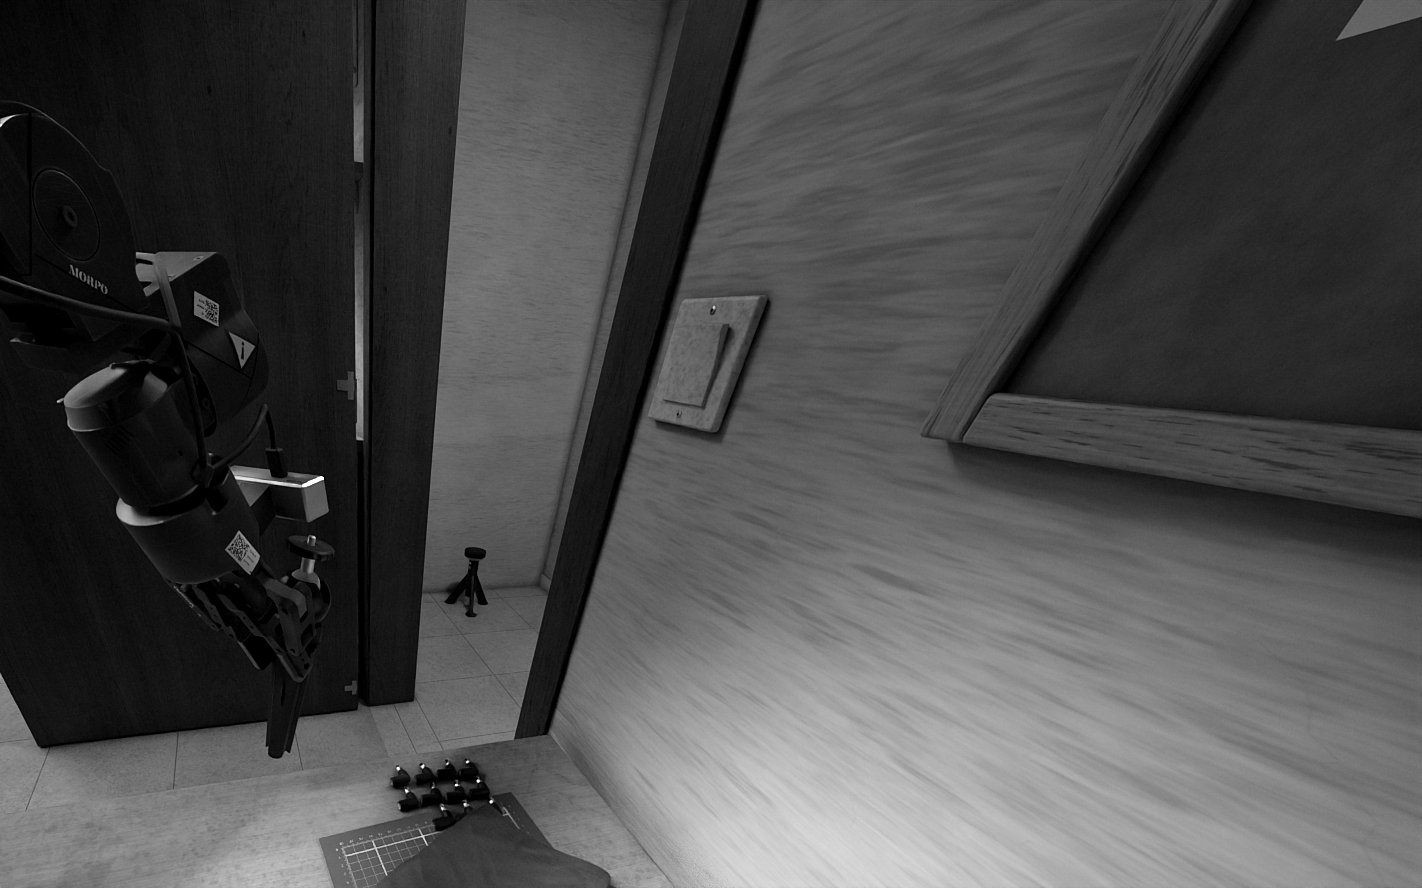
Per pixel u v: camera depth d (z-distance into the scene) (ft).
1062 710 0.837
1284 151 0.585
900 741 1.059
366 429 4.736
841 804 1.187
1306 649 0.635
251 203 3.548
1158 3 0.672
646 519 1.642
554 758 2.067
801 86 1.071
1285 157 0.585
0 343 3.612
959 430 0.858
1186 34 0.618
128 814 1.695
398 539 5.356
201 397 0.939
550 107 6.193
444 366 7.524
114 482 0.942
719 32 1.191
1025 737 0.882
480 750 2.078
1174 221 0.657
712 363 1.302
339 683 6.169
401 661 6.302
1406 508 0.537
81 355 0.768
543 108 6.181
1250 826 0.688
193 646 5.365
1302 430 0.584
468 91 5.920
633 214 6.858
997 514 0.879
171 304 0.804
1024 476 0.843
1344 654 0.613
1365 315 0.556
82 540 4.489
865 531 1.068
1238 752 0.689
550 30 5.815
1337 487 0.569
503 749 2.092
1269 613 0.655
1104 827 0.811
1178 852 0.747
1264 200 0.600
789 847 1.325
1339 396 0.574
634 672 1.790
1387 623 0.588
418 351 4.400
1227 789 0.701
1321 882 0.646
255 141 3.382
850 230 1.023
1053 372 0.769
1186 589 0.711
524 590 10.054
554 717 2.333
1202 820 0.724
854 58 0.981
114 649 5.148
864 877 1.161
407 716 6.468
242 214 3.567
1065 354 0.756
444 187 3.820
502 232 6.781
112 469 0.912
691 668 1.550
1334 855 0.636
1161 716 0.745
